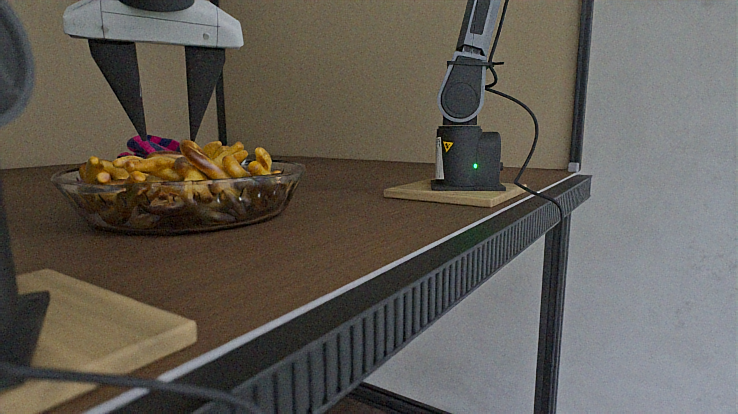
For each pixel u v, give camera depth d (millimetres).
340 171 1009
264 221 513
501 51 1054
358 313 275
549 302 1041
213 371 212
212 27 412
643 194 1188
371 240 429
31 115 1138
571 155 989
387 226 485
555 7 979
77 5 388
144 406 186
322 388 256
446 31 1117
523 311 1412
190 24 405
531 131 1046
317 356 245
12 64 197
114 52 408
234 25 425
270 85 1456
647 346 1238
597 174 1240
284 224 498
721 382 1158
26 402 171
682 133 1122
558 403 1397
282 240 431
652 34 1125
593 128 1228
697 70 1087
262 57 1456
